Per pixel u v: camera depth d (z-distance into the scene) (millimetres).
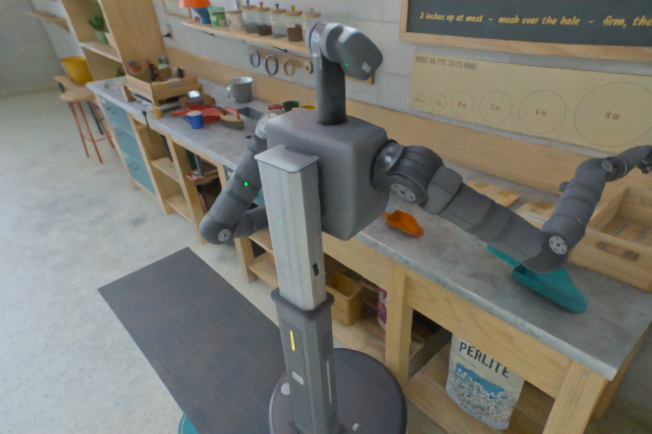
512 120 1579
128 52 3388
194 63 3258
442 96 1752
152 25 3432
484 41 1527
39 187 3825
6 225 3319
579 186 1008
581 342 1011
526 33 1431
